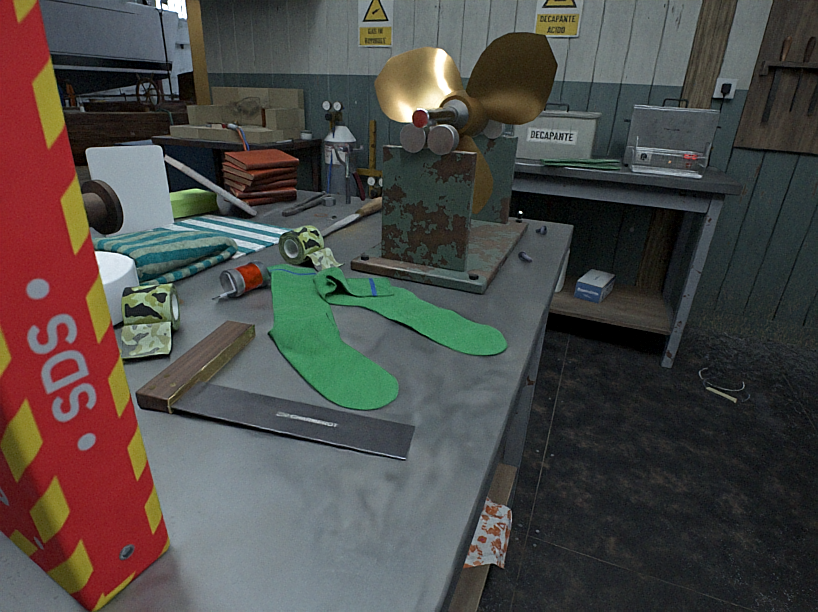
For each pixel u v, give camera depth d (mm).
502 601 1111
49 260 189
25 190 175
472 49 2455
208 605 258
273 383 458
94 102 7907
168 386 419
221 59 3075
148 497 264
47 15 11673
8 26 157
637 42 2161
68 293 199
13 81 163
